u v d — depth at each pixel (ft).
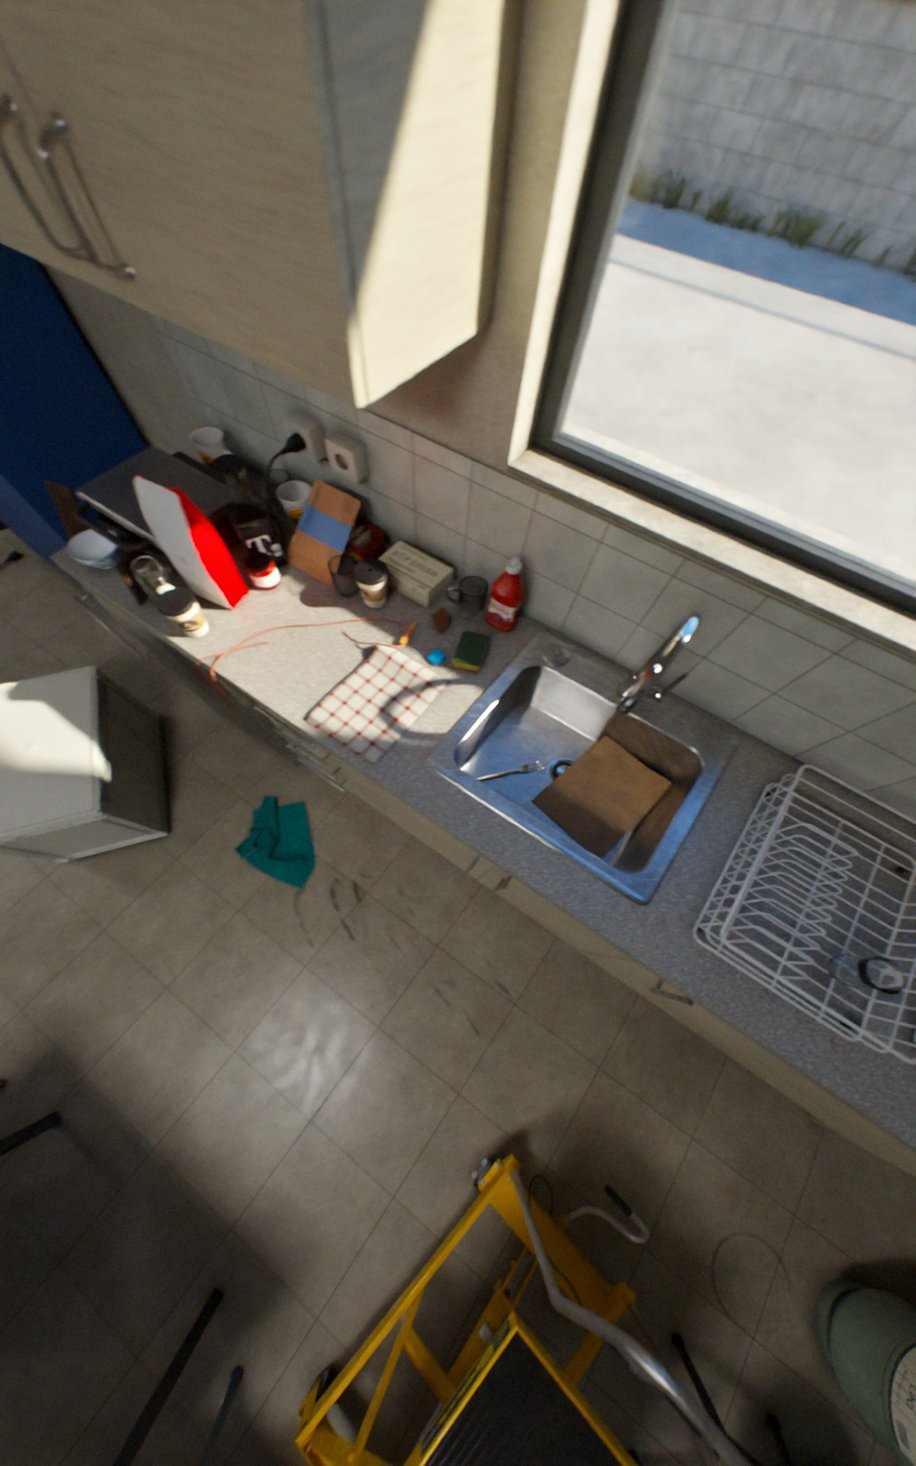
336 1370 3.979
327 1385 3.803
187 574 3.514
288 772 6.275
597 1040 5.054
